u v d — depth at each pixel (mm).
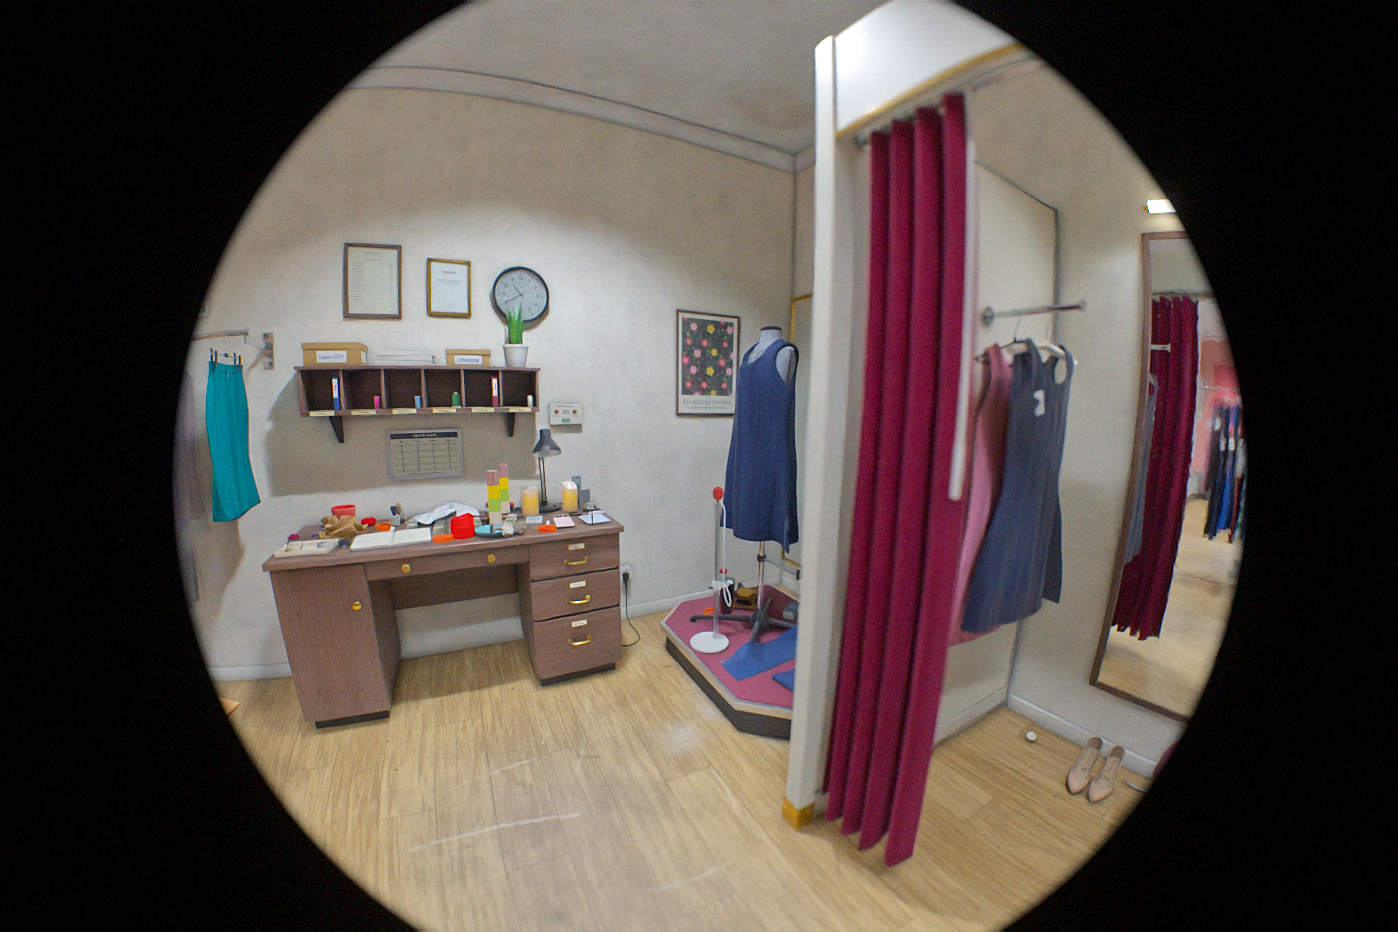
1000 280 1480
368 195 1888
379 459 2100
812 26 1695
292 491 1931
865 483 1112
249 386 1778
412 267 2039
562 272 2376
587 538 2068
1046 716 1786
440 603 2282
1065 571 1730
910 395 976
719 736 1824
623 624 2768
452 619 2367
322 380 1925
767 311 3015
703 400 2881
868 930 1026
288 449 1900
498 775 1559
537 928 1017
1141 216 1348
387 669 1829
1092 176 1474
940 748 1721
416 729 1756
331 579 1600
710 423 2937
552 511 2365
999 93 1722
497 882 1143
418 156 1957
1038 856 1175
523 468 2436
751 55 1914
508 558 1915
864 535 1134
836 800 1261
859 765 1181
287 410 1876
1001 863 1180
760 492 2118
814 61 1933
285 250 1757
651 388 2712
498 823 1352
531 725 1846
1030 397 1240
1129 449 1503
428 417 2180
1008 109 1707
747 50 1880
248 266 1683
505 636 2516
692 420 2872
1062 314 1669
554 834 1332
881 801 1149
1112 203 1433
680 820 1412
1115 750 1470
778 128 2541
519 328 2203
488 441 2332
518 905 1079
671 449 2833
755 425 2087
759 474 2108
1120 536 1545
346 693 1666
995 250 1446
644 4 1580
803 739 1318
